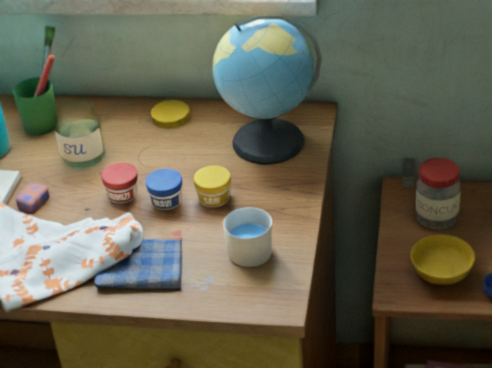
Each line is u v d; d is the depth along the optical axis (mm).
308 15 1837
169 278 1598
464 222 1936
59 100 2035
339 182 2092
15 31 1982
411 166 2036
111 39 1963
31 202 1752
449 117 1959
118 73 2008
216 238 1688
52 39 1920
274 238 1678
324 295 1975
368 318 2312
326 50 1910
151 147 1893
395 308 1776
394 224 1945
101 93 2043
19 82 1935
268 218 1629
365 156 2043
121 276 1608
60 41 1982
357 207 2124
